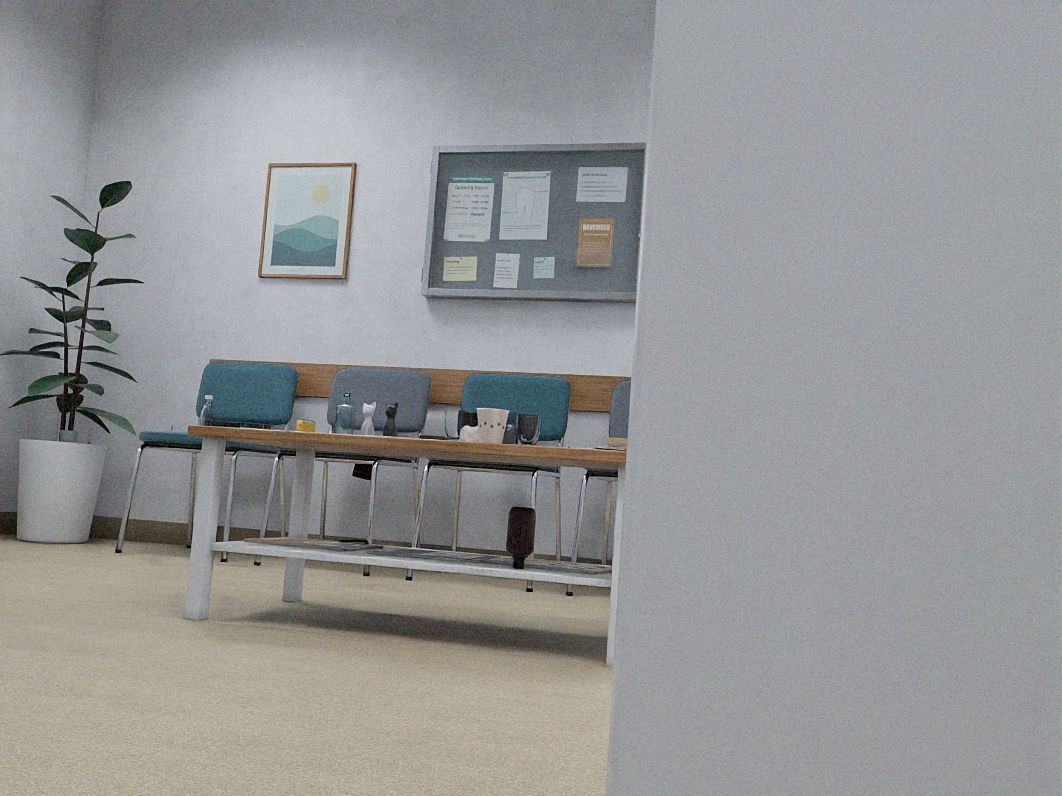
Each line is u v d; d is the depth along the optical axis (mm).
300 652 2044
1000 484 593
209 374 4537
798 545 637
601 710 1696
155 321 4798
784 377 652
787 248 661
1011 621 583
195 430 2417
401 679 1837
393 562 2302
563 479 4233
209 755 1269
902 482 615
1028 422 591
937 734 592
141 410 4765
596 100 4375
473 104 4515
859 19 659
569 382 4255
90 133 4999
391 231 4548
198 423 4518
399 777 1229
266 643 2125
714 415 669
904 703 601
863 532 621
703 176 691
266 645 2100
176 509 4664
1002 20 622
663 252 696
